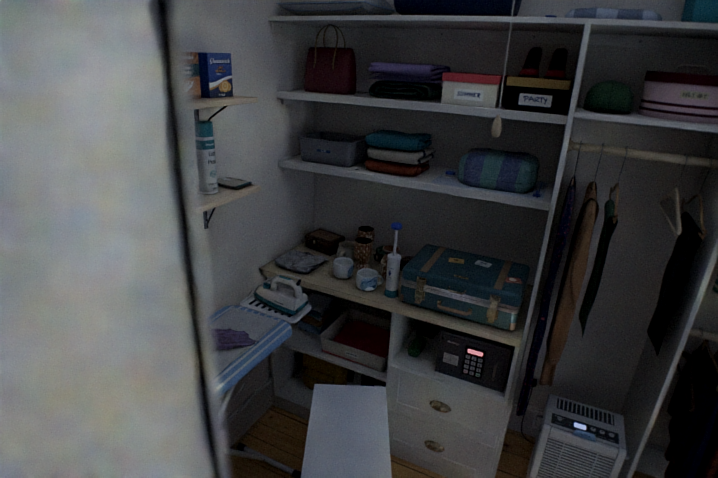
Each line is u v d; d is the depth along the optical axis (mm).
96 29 145
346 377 2572
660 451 2133
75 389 165
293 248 2490
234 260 2059
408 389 2088
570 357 2215
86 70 145
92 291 164
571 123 1482
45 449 157
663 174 1786
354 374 2753
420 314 1902
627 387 2131
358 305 2670
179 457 226
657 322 1672
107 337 174
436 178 1971
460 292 1794
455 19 1589
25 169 134
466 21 1584
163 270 194
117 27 152
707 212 1542
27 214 137
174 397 215
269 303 1954
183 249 209
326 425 1730
